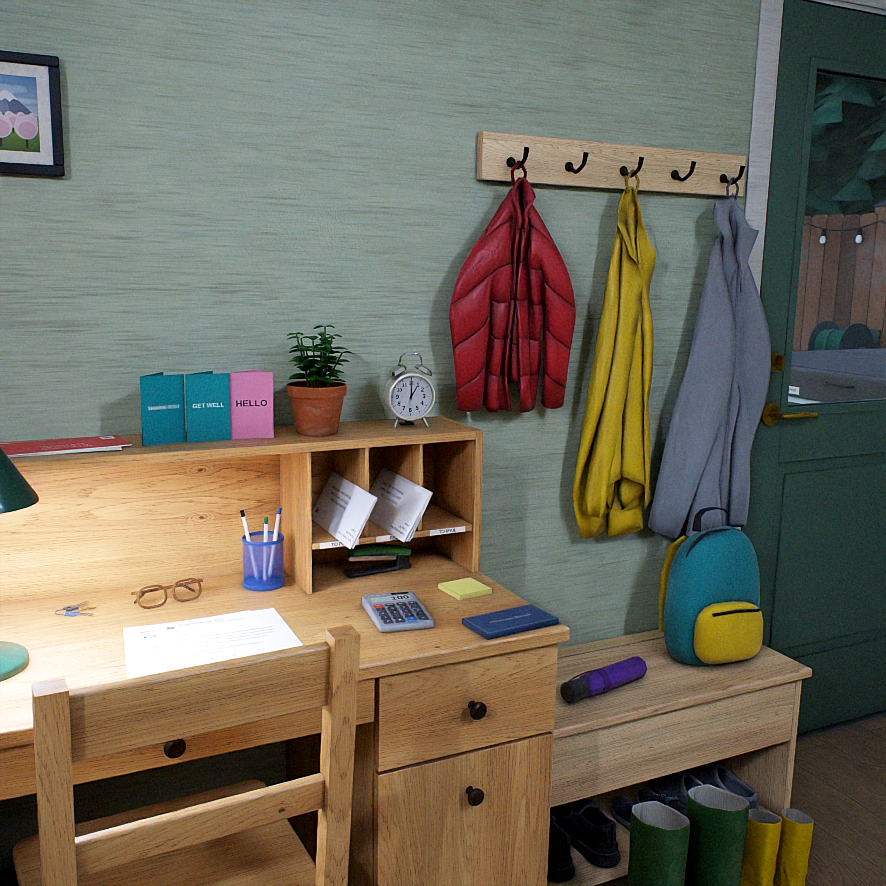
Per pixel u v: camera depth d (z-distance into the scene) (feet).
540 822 5.660
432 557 6.699
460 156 6.553
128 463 5.237
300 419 5.895
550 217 6.960
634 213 7.033
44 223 5.458
